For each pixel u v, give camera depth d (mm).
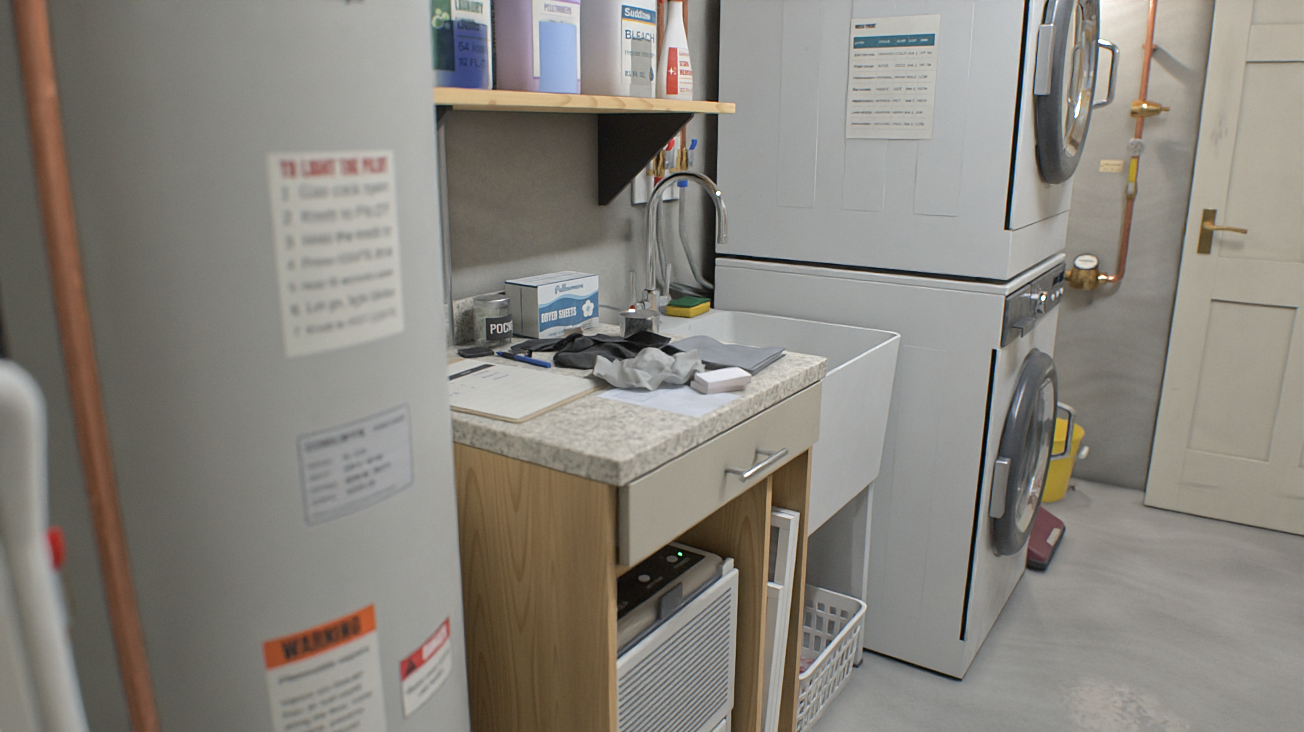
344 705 861
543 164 1796
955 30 1849
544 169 1801
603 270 2015
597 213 1966
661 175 2052
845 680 2141
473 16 1273
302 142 732
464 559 1276
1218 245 2885
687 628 1396
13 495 425
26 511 434
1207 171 2856
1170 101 3008
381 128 799
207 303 712
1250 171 2802
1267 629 2371
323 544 814
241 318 728
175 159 678
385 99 799
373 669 880
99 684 773
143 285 691
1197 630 2374
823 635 2226
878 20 1935
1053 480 3190
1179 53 2961
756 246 2225
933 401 2050
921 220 1978
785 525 1620
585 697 1194
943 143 1914
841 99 2022
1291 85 2691
